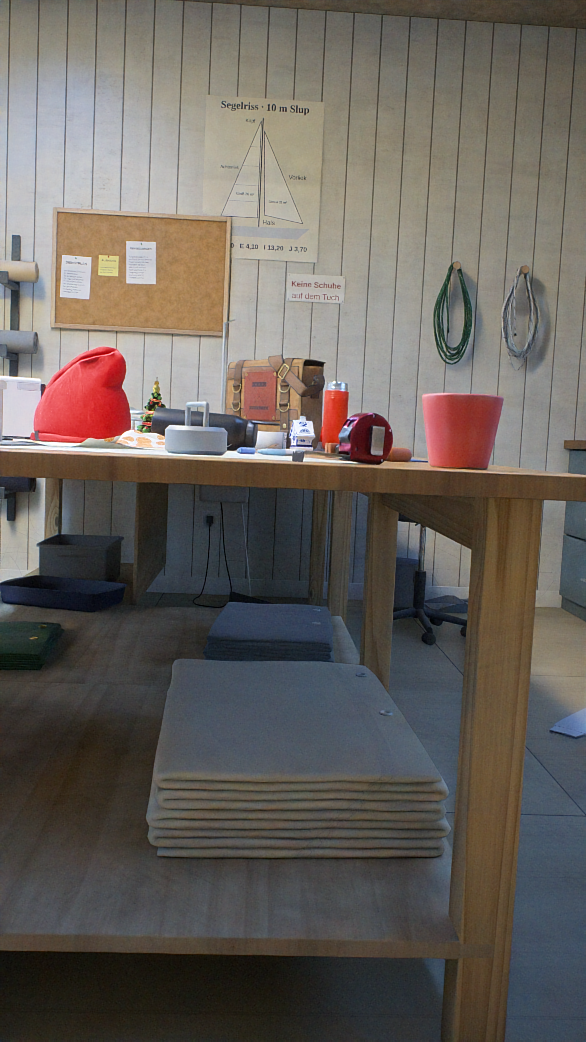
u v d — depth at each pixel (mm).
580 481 1042
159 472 1019
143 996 1299
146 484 3473
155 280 4493
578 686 3150
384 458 1154
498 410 1150
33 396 2169
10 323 4468
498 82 4501
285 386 2720
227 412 2926
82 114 4425
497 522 1102
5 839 1375
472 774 1129
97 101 4423
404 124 4499
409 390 4617
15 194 4445
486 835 1137
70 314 4490
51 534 4291
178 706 1606
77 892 1227
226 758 1381
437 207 4542
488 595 1110
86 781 1618
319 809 1353
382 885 1285
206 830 1341
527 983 1374
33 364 4521
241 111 4451
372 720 1585
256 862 1338
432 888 1283
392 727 1559
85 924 1148
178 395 4566
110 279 4484
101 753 1763
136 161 4457
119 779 1634
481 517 1128
